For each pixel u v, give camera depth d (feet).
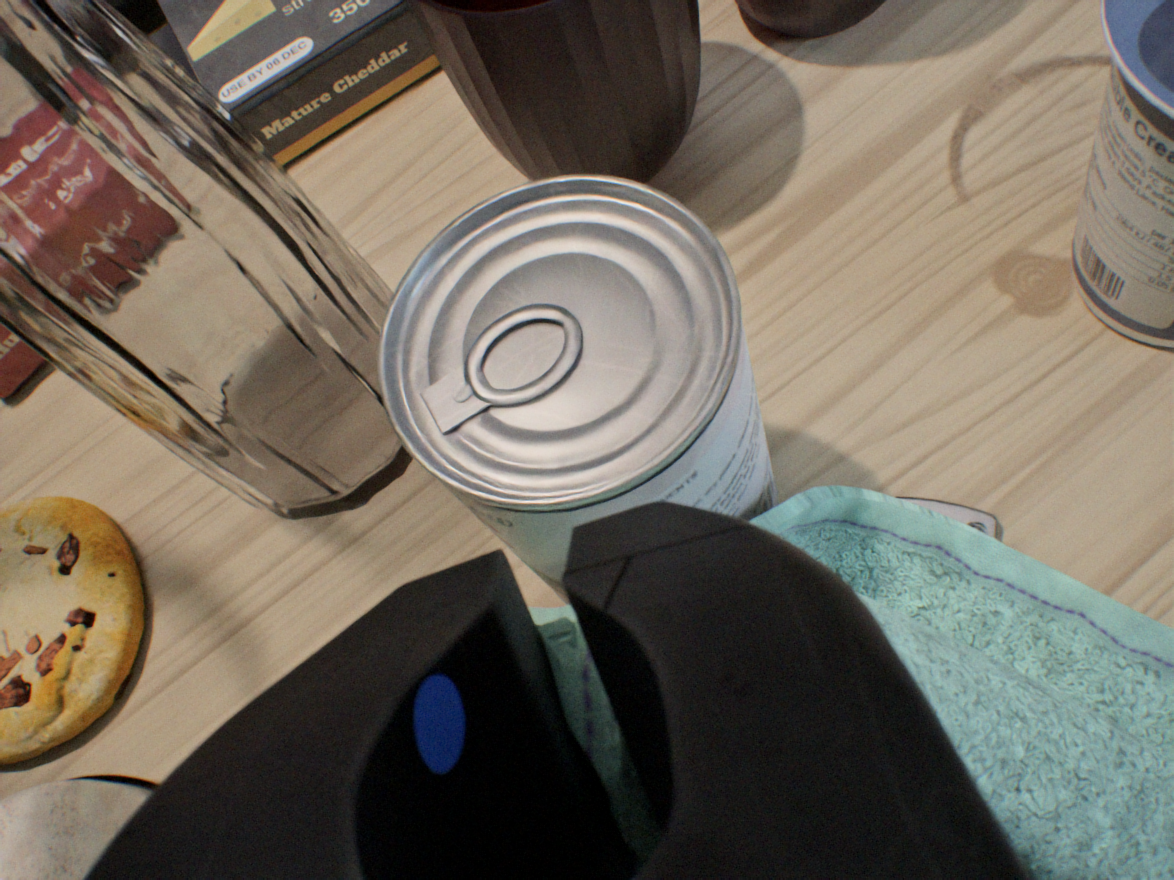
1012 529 0.875
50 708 0.973
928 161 1.043
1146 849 0.647
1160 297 0.831
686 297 0.642
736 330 0.609
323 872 0.225
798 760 0.207
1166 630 0.786
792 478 0.941
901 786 0.192
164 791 0.286
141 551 1.086
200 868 0.241
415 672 0.305
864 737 0.207
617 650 0.313
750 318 1.020
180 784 0.286
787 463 0.948
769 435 0.964
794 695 0.227
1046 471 0.887
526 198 0.700
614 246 0.670
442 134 1.223
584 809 0.392
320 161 1.254
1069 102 1.030
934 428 0.927
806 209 1.055
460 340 0.671
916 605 0.818
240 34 1.220
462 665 0.326
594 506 0.605
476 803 0.320
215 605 1.037
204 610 1.037
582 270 0.668
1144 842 0.646
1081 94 1.031
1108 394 0.901
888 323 0.981
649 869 0.194
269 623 1.013
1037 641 0.792
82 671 0.983
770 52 1.151
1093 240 0.855
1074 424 0.898
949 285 0.981
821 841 0.187
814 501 0.777
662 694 0.245
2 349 1.167
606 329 0.645
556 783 0.369
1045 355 0.930
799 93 1.117
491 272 0.686
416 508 1.025
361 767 0.261
